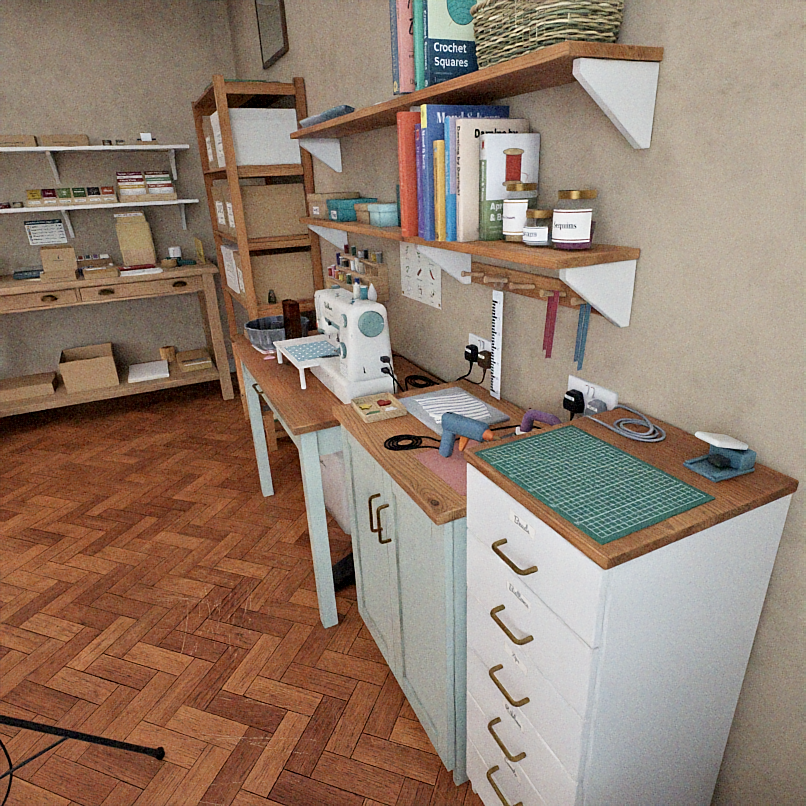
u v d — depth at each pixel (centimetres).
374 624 168.1
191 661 173.6
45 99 336.4
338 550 222.7
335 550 222.8
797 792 96.6
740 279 87.4
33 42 325.6
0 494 275.1
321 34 223.7
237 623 187.9
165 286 343.4
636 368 110.2
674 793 103.7
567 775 88.5
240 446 314.7
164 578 211.0
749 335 87.9
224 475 284.0
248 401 243.9
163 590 204.8
